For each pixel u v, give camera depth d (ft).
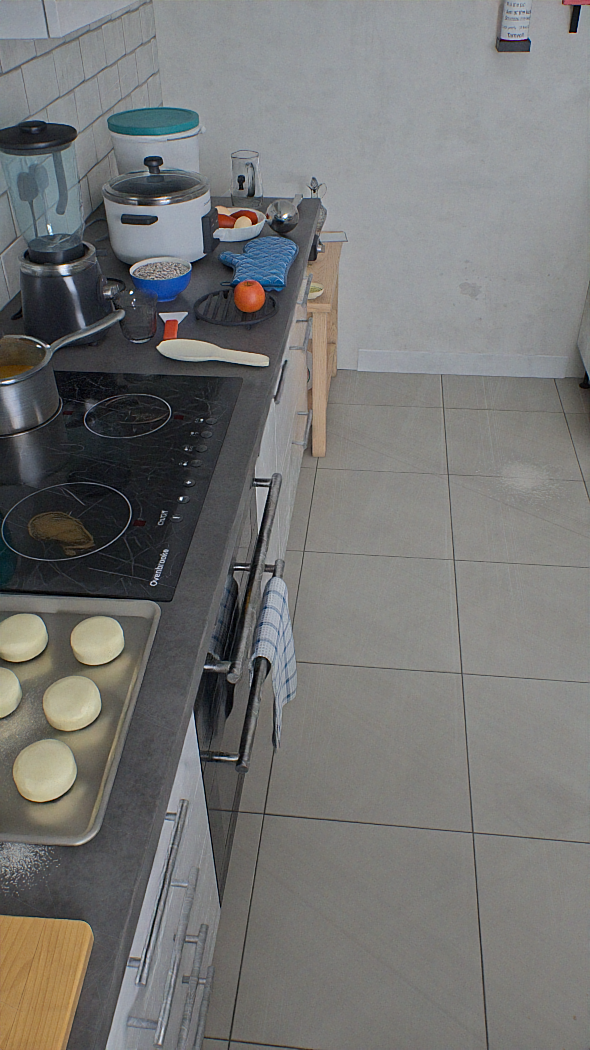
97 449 4.333
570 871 5.611
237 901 5.489
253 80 9.323
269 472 6.095
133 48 8.382
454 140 9.469
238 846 5.800
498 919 5.363
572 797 6.062
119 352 5.267
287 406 7.067
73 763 2.725
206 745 4.176
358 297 10.737
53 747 2.749
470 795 6.094
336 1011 4.947
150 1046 3.316
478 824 5.906
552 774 6.219
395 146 9.578
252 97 9.431
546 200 9.754
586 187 9.618
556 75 8.962
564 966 5.125
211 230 6.293
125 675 3.116
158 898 2.797
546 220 9.892
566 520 8.645
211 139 9.756
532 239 10.045
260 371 5.028
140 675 3.052
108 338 5.431
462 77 9.074
